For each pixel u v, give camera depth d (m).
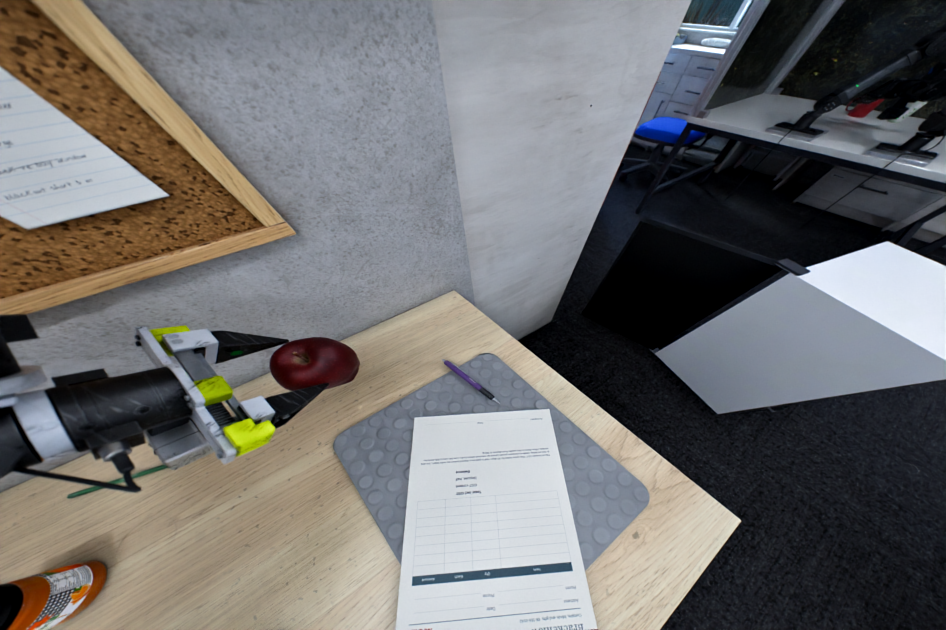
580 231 0.795
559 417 0.437
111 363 0.325
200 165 0.230
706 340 1.009
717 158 2.159
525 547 0.334
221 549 0.338
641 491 0.375
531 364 0.501
